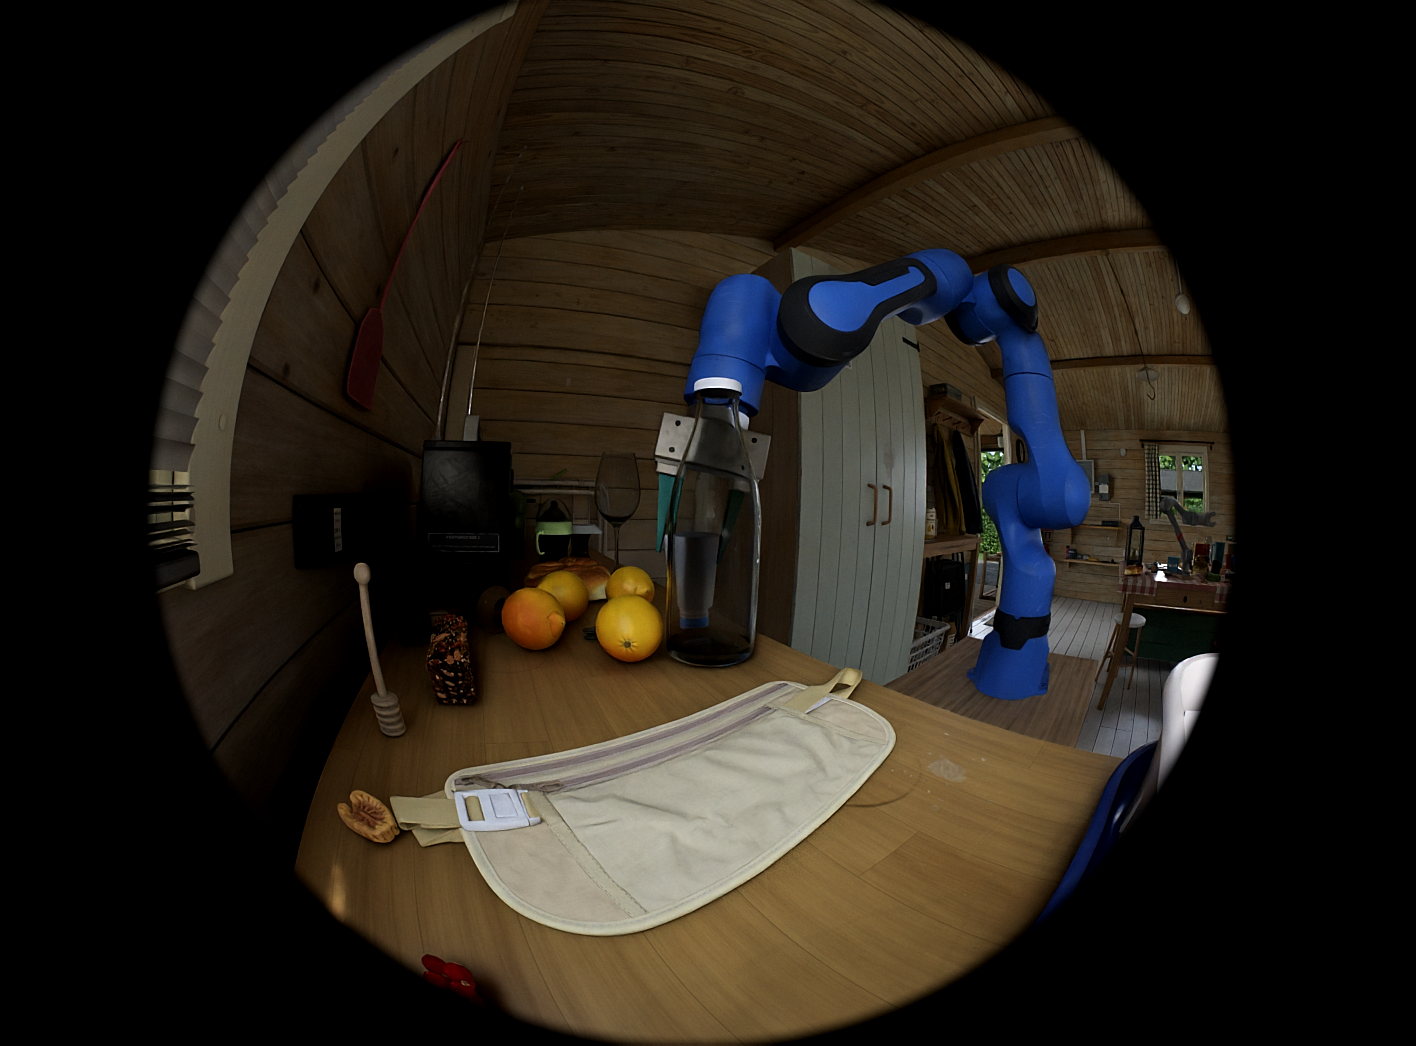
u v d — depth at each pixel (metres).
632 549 1.580
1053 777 0.105
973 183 0.967
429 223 0.452
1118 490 2.525
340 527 0.283
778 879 0.105
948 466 2.281
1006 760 0.146
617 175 1.046
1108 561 2.606
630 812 0.142
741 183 1.230
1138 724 0.598
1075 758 0.108
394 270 0.356
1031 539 0.496
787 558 1.293
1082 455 3.038
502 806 0.126
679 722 0.239
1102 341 1.673
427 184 0.343
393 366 0.515
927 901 0.066
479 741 0.194
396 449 0.614
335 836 0.059
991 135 0.519
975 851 0.084
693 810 0.149
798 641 1.269
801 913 0.081
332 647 0.281
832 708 0.249
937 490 2.389
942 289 0.420
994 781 0.131
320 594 0.272
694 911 0.088
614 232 1.466
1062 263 1.352
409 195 0.300
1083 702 0.329
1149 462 1.940
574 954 0.055
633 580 0.496
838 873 0.102
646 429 1.590
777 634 1.321
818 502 1.278
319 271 0.171
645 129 0.796
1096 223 0.712
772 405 1.368
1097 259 1.016
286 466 0.202
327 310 0.220
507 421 1.346
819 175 1.164
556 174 0.936
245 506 0.133
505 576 0.499
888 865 0.099
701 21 0.286
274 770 0.084
